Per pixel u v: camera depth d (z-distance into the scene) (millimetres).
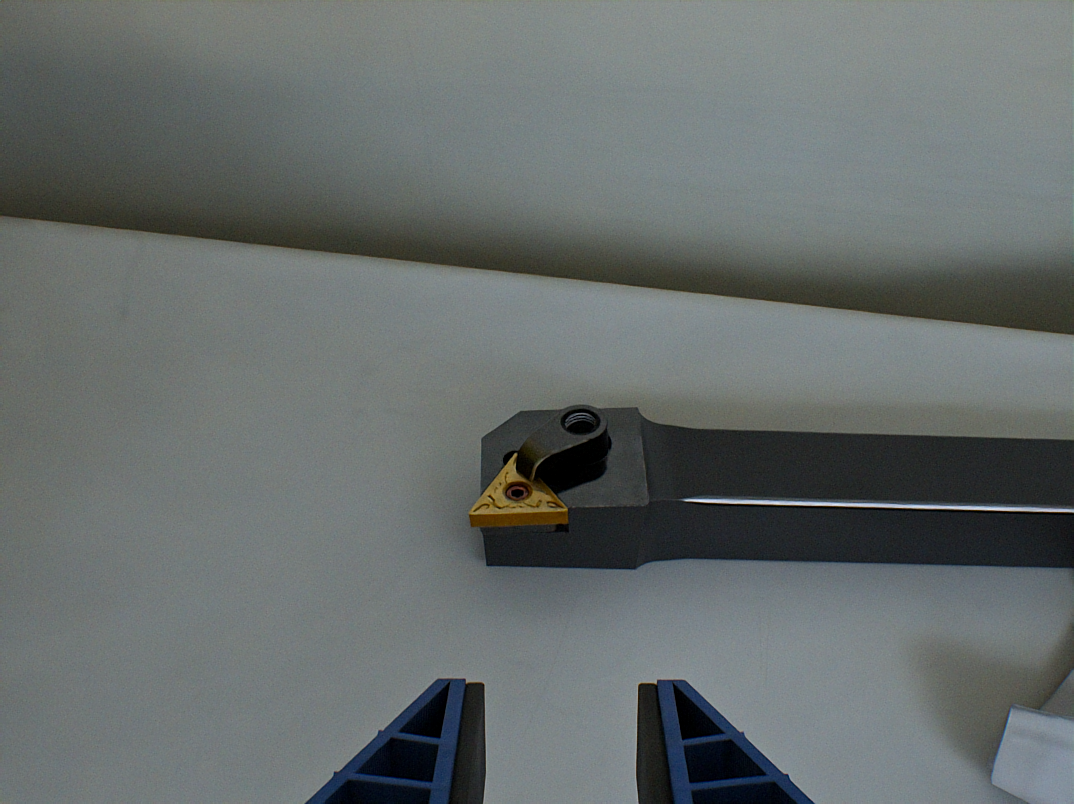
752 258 444
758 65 390
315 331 304
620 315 314
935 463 258
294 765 227
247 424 282
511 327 309
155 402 286
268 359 297
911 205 421
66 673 237
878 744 236
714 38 385
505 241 450
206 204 452
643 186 427
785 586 260
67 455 273
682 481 251
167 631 244
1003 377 306
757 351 308
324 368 296
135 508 265
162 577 253
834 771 232
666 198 429
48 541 257
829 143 407
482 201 439
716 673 245
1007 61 381
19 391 286
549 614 252
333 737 231
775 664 247
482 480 248
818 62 387
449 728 151
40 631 243
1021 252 430
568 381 297
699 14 380
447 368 298
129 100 424
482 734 159
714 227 436
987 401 300
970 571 265
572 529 249
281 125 425
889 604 258
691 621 253
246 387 290
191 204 453
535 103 408
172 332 301
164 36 405
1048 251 428
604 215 437
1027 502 252
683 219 435
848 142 406
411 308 312
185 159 439
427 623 249
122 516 263
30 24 407
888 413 296
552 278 326
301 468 275
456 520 267
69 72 419
